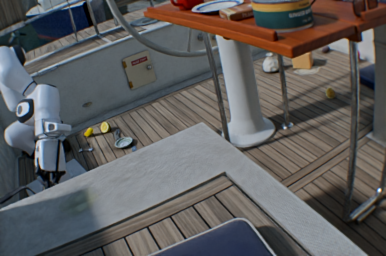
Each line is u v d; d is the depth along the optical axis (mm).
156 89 2379
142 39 1492
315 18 622
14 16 2218
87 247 658
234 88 1493
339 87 1792
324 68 2051
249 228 538
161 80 2366
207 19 739
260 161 1441
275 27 584
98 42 2256
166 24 2212
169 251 539
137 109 2212
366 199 1054
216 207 669
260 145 1539
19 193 1708
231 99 1542
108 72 2210
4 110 2042
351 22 562
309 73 2041
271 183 681
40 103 1097
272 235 565
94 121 2228
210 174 764
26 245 699
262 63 2357
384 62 1114
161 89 2392
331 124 1514
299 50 518
